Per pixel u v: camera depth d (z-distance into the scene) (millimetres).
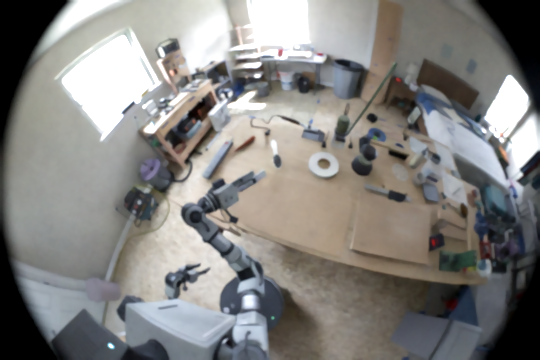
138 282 1296
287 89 2851
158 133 1482
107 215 1334
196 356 181
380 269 520
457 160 947
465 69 886
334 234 629
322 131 887
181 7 1106
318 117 2326
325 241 619
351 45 1929
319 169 782
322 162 829
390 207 614
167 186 1882
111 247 1394
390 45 1502
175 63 1545
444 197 591
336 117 2313
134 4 540
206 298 1225
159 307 308
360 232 584
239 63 2987
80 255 883
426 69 1464
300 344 934
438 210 573
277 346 944
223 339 269
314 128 885
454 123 1184
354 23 1536
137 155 1661
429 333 444
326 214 679
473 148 938
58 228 615
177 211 1759
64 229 698
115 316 990
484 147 913
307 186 761
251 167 866
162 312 288
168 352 177
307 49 2344
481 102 1007
